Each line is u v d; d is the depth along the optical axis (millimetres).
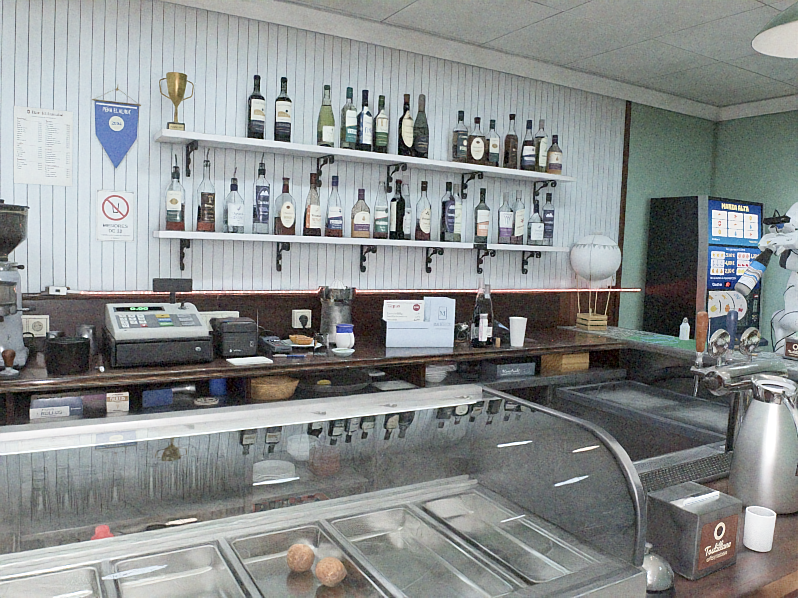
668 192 4337
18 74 2376
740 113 4353
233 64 2787
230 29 2765
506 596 712
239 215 2736
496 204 3593
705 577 908
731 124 4437
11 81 2367
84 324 2563
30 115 2410
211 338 2394
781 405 1145
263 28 2838
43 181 2455
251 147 2748
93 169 2544
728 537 932
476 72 3442
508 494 990
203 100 2737
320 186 3013
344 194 3116
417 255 3360
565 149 3819
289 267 3008
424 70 3278
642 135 4153
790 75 3583
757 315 4199
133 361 2244
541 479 925
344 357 2620
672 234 4061
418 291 3367
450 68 3356
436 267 3429
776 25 1158
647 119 4165
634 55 3392
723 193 4503
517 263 3710
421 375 2807
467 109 3435
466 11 2866
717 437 2392
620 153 4063
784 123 4108
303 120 2978
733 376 1670
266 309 2949
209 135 2581
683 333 3482
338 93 3050
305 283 3057
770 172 4199
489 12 2866
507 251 3664
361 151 2932
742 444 1183
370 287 3237
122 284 2642
